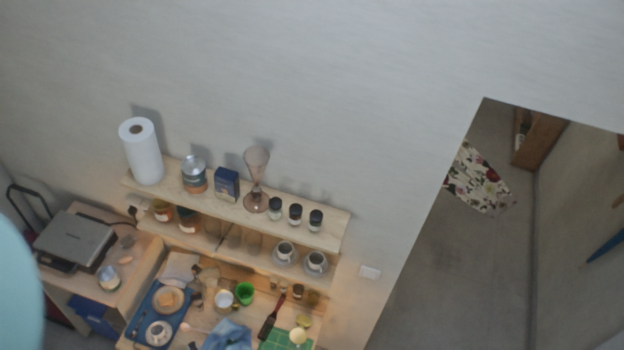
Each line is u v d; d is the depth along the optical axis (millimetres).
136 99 1563
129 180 1670
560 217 3046
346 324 2393
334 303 2253
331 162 1497
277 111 1401
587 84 1035
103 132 1772
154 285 2180
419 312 2995
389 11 1053
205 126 1557
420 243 3312
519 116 4082
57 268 1967
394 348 2841
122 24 1331
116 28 1350
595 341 2202
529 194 3662
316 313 2166
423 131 1284
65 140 1902
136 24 1315
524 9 957
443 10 1013
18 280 286
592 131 2938
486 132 4048
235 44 1260
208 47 1297
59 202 2373
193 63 1360
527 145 3643
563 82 1049
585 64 1002
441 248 3300
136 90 1529
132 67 1452
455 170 3744
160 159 1631
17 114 1869
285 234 1584
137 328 2048
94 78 1549
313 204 1668
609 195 2486
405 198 1516
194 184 1603
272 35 1201
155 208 1829
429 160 1358
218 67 1341
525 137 3609
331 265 1847
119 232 2198
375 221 1659
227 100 1432
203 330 2062
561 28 962
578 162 3016
